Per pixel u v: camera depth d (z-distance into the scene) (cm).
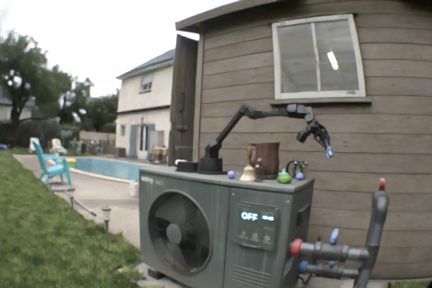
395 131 111.0
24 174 431.2
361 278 69.2
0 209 184.6
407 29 99.4
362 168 124.3
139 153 1505.8
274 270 90.3
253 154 171.8
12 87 1244.2
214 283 108.4
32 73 1322.5
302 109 105.5
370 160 121.3
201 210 114.7
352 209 126.0
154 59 1681.5
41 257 120.9
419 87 98.6
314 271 105.1
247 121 176.0
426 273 79.4
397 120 110.2
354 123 129.0
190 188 120.4
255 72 173.3
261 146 113.3
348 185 129.4
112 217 258.8
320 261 134.4
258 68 171.9
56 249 146.8
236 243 102.8
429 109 94.2
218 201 110.0
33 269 105.6
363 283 67.7
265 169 110.8
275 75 160.9
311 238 140.9
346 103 132.4
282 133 159.2
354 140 128.6
